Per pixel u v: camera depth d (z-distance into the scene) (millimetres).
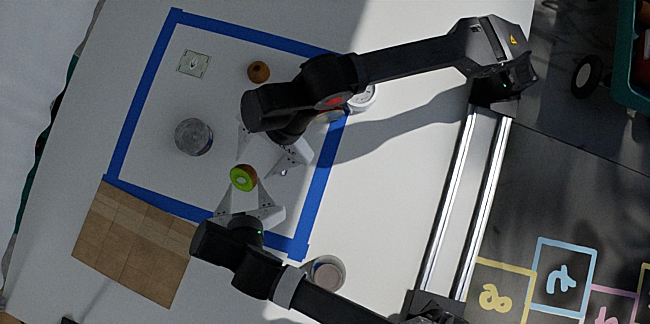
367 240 933
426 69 549
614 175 1727
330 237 933
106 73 974
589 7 1825
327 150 955
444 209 922
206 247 543
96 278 916
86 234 923
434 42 543
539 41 1796
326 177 948
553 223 1700
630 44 1406
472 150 958
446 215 921
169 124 960
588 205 1710
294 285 511
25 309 903
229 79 973
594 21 1816
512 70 730
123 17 992
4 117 812
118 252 919
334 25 991
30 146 931
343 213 939
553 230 1696
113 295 912
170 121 961
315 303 511
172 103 966
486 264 1678
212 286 918
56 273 915
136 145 953
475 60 551
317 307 510
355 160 953
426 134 962
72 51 973
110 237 923
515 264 1679
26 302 905
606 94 1772
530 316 1653
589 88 1597
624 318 1651
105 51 981
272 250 928
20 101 835
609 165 1732
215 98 968
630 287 1668
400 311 915
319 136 959
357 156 954
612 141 1745
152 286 911
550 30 1804
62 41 921
